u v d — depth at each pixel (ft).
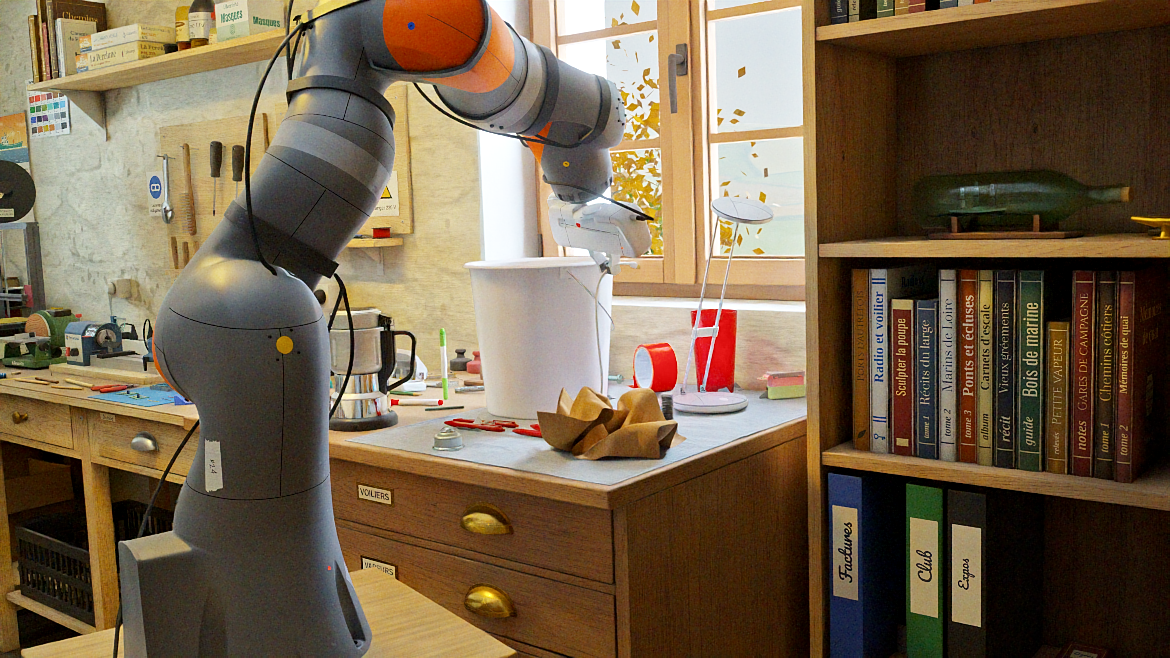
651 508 4.706
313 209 3.880
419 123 8.506
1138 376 4.668
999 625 5.157
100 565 8.708
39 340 10.184
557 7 8.339
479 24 4.051
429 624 4.219
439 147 8.404
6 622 10.101
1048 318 4.861
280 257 3.986
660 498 4.757
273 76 9.649
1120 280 4.590
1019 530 5.355
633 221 5.370
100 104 11.557
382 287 9.025
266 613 3.692
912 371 5.227
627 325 7.423
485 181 8.240
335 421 5.904
